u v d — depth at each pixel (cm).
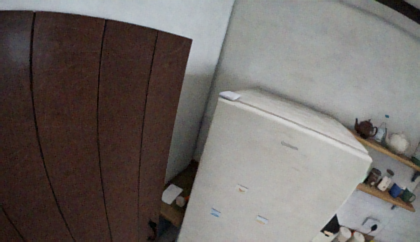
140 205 71.3
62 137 34.2
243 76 123.9
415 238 78.5
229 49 123.0
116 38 35.8
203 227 86.0
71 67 30.3
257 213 69.4
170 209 109.7
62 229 40.5
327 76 99.1
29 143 27.5
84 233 49.0
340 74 95.0
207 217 82.6
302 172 57.2
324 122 75.1
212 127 68.5
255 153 63.4
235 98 65.0
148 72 48.0
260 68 117.3
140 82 47.3
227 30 119.7
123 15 48.8
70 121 34.7
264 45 111.8
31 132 27.4
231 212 75.2
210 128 69.0
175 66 55.5
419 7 38.1
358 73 89.3
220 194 75.1
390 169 89.5
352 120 97.8
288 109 77.9
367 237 102.9
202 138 151.2
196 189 80.5
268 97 94.1
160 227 151.3
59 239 40.0
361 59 86.1
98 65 35.3
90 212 48.9
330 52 94.3
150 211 80.3
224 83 131.5
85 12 37.5
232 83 128.8
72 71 30.9
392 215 90.9
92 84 36.0
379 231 97.8
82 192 44.0
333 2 83.7
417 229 77.8
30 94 25.0
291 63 107.4
